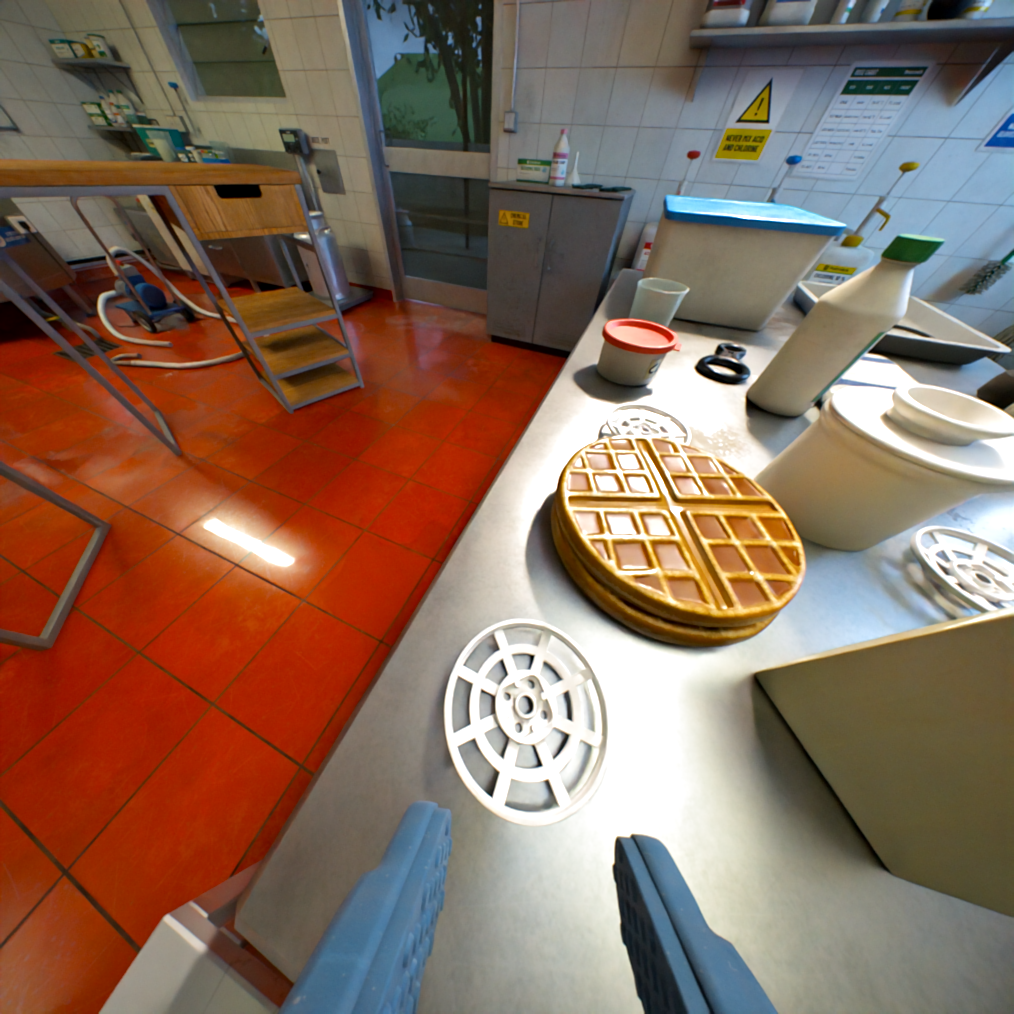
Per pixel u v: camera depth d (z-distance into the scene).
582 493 0.230
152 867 0.650
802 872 0.135
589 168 1.888
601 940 0.121
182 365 2.002
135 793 0.722
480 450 1.598
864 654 0.133
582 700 0.174
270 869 0.129
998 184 1.406
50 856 0.654
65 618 0.968
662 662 0.189
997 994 0.117
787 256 0.486
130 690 0.854
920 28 1.138
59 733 0.787
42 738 0.779
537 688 0.173
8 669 0.875
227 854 0.666
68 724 0.800
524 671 0.175
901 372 0.413
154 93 2.595
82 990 0.554
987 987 0.118
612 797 0.148
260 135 2.496
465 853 0.135
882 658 0.127
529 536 0.248
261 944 0.119
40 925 0.597
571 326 2.131
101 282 3.093
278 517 1.264
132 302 2.420
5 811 0.694
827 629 0.207
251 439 1.582
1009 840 0.102
